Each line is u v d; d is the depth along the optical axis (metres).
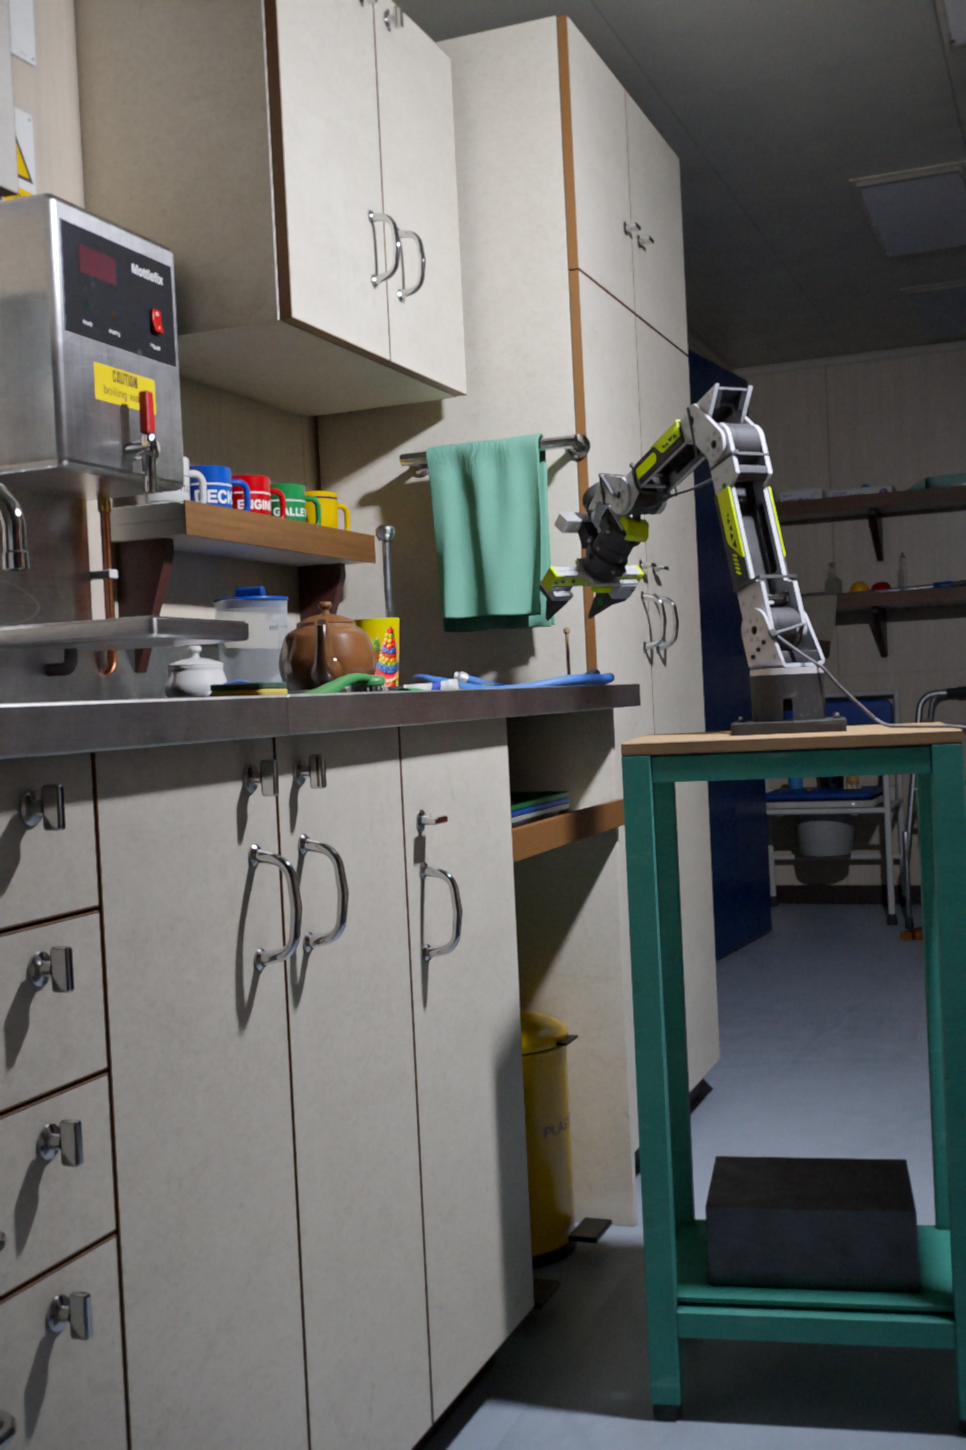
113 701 1.142
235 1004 1.339
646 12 2.886
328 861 1.513
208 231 2.052
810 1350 2.027
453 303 2.544
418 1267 1.675
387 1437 1.588
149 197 2.084
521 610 2.530
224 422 2.452
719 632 5.048
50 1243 1.091
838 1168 2.003
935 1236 2.015
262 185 2.019
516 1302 1.950
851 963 4.783
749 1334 1.825
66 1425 1.100
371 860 1.604
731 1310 1.838
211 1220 1.290
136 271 1.945
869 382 5.970
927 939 2.031
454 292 2.550
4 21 1.483
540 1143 2.366
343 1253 1.511
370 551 2.632
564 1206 2.403
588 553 2.301
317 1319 1.456
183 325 2.071
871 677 6.006
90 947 1.148
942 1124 2.034
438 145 2.509
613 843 2.516
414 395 2.558
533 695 2.016
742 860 5.183
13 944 1.066
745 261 4.613
